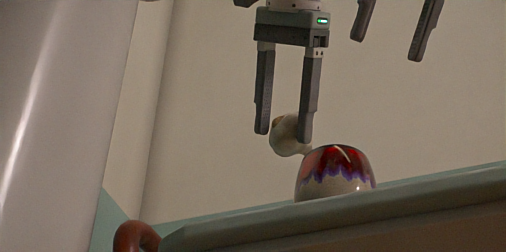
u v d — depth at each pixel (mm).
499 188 712
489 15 1422
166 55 1676
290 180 1357
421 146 1303
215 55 1620
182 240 803
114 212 1349
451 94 1346
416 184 740
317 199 773
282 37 946
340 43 1513
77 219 271
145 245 1040
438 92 1358
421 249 761
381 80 1420
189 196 1417
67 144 277
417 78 1393
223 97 1538
